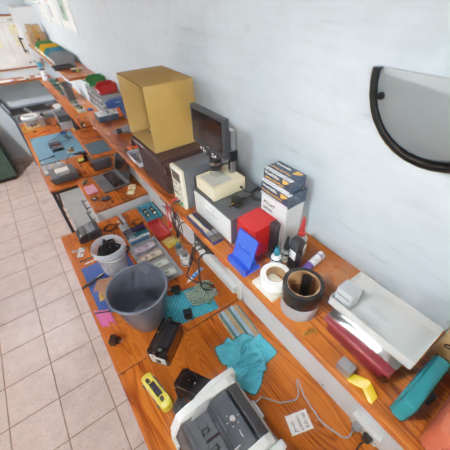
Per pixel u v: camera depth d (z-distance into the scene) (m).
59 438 1.819
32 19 3.413
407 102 0.500
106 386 2.048
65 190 2.647
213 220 0.980
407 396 0.529
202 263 1.896
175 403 1.165
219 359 1.395
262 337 1.492
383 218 0.719
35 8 3.305
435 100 0.463
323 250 0.917
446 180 0.569
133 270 1.532
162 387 1.240
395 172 0.647
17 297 2.640
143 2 1.257
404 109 0.510
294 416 1.221
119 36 1.630
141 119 1.221
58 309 2.538
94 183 2.612
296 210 0.846
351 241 0.837
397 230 0.701
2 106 3.751
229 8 0.858
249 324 1.554
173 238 2.066
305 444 1.148
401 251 0.715
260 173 1.066
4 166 4.039
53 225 3.417
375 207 0.725
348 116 0.686
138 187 2.551
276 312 0.751
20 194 3.923
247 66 0.894
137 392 1.303
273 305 0.766
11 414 1.925
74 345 2.284
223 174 0.981
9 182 4.160
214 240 0.929
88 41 2.154
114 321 1.539
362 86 0.630
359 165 0.715
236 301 1.670
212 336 1.507
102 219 2.365
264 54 0.819
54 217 3.532
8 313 2.513
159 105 0.987
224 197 0.961
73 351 2.247
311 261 0.845
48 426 1.869
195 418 0.978
